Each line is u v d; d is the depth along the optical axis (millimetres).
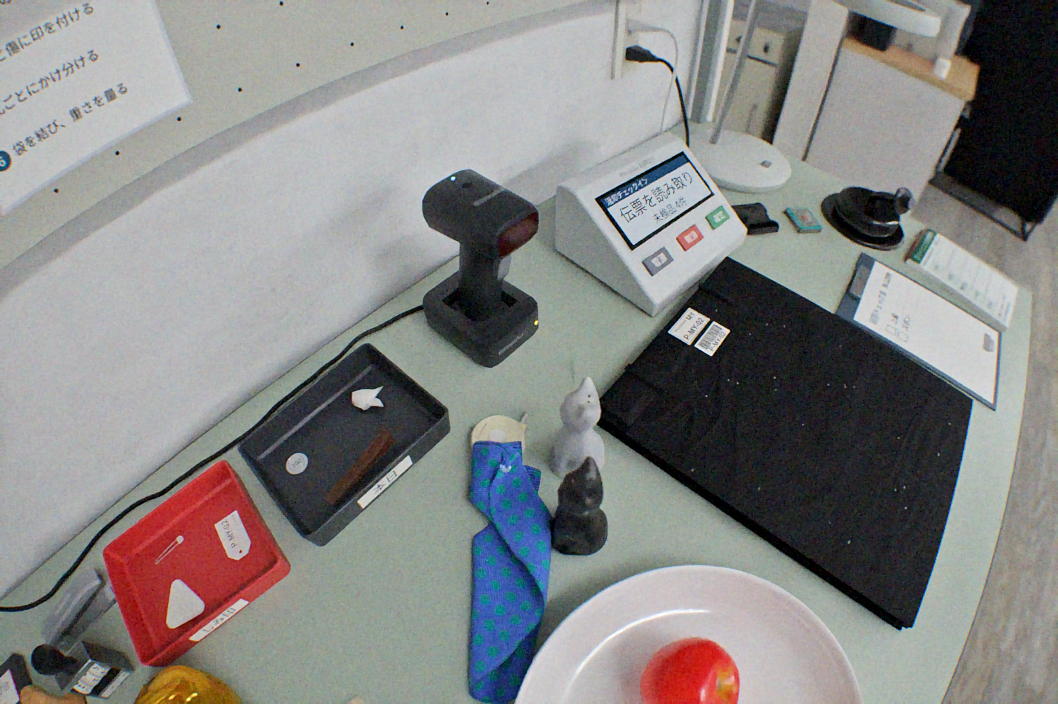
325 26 335
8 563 350
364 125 452
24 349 300
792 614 330
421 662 349
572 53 598
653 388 472
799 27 1657
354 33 356
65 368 338
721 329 515
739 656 333
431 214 426
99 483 414
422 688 336
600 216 552
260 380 527
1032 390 1403
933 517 367
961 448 412
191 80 285
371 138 467
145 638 333
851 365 484
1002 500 393
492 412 497
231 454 469
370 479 449
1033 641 873
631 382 478
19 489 339
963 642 314
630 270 550
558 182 741
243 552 399
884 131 1526
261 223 428
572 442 408
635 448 460
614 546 407
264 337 501
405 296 605
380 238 552
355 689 333
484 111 554
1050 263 1890
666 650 302
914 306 570
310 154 427
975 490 405
